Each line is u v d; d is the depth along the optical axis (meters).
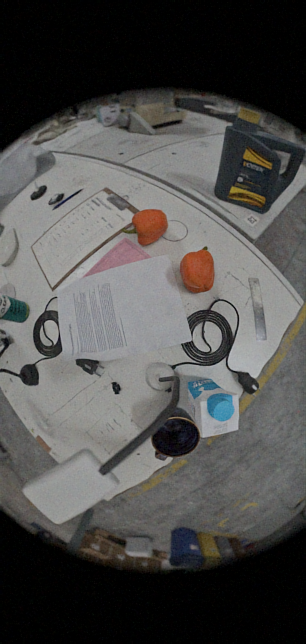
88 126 0.467
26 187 0.405
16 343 0.338
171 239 0.361
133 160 0.386
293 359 1.098
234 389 0.330
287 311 0.346
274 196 0.282
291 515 0.822
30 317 0.345
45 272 0.351
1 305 0.241
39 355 0.336
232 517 0.930
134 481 0.307
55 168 0.412
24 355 0.336
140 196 0.376
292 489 0.944
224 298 0.348
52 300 0.348
